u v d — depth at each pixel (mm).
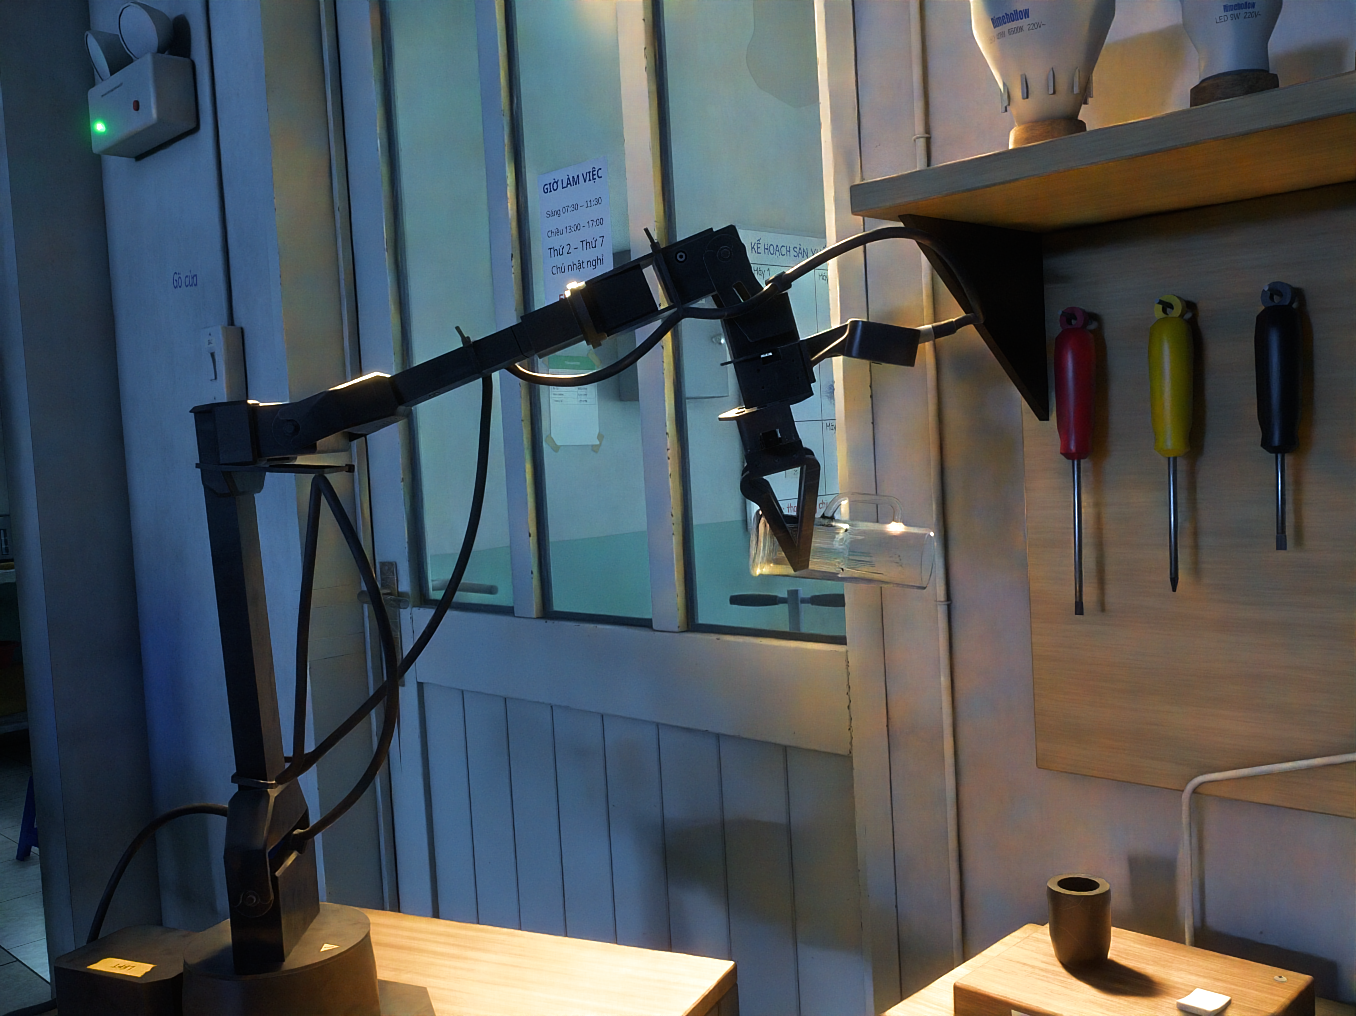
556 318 824
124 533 2231
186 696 2126
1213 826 900
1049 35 784
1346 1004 839
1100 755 938
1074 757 953
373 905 1891
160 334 2088
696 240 823
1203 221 853
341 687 1853
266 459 820
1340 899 843
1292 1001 788
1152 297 882
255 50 1784
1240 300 840
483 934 1059
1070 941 835
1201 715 881
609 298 832
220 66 1864
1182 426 839
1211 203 845
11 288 2136
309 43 1819
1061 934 840
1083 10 779
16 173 2107
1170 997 798
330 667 1841
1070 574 943
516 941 1040
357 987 842
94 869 2193
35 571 2163
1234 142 653
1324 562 816
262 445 802
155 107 1878
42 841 2250
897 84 1038
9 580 5044
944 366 1026
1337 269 797
